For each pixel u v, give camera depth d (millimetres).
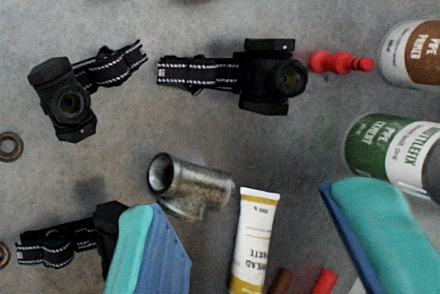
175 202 361
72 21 363
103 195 390
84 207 389
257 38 372
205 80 355
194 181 353
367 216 68
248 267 394
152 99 384
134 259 89
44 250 364
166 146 393
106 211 356
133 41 374
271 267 431
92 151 382
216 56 389
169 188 348
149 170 388
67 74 314
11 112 365
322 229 434
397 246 61
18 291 390
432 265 57
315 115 414
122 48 369
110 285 87
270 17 392
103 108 378
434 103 434
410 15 415
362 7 405
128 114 383
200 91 373
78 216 389
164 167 386
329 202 76
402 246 61
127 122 384
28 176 376
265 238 401
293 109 409
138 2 370
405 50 388
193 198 355
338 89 414
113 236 338
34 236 383
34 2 355
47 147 375
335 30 404
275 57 338
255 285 390
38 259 369
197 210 356
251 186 414
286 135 412
